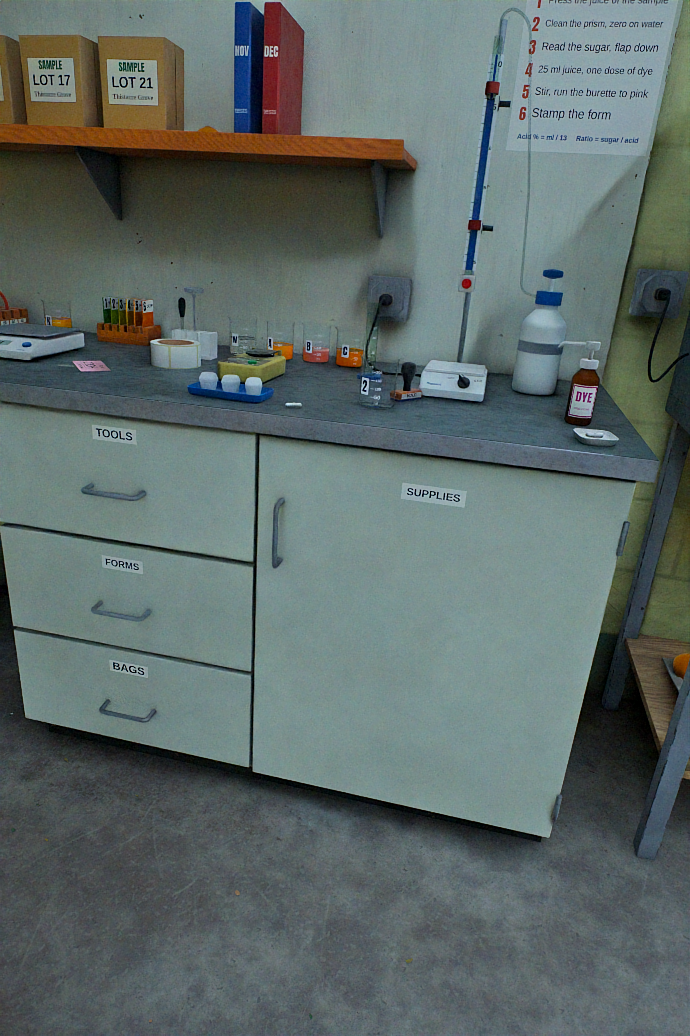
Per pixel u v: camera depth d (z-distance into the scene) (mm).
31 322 1948
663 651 1776
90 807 1478
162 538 1314
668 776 1362
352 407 1248
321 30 1528
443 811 1397
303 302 1753
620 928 1291
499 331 1670
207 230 1743
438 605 1231
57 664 1494
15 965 1154
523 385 1464
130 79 1505
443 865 1397
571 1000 1159
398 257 1662
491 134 1268
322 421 1143
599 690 1980
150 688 1458
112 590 1387
